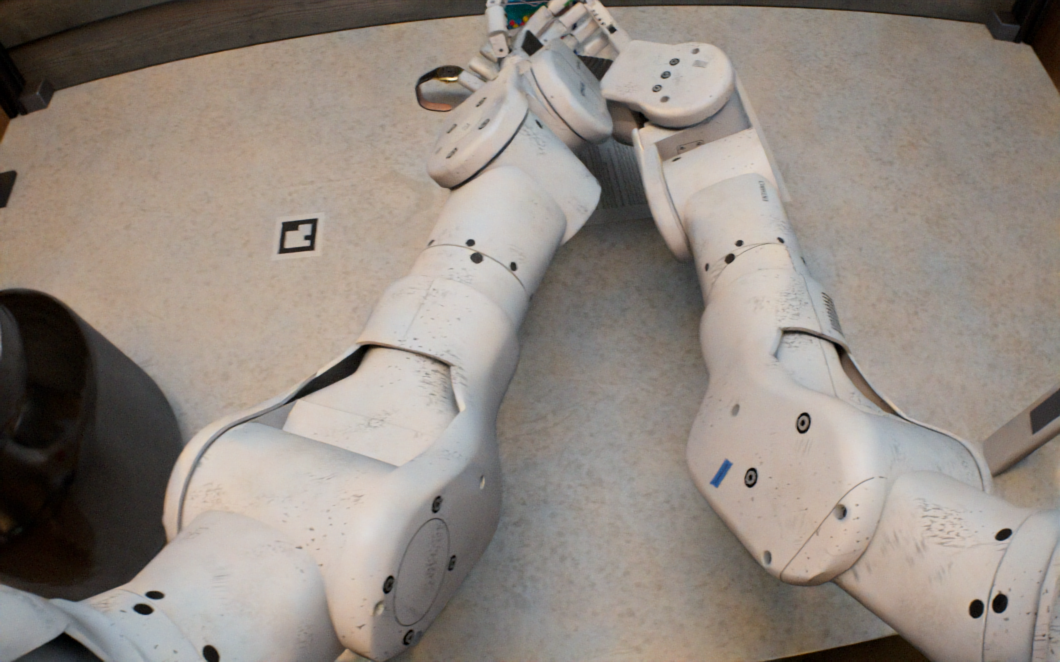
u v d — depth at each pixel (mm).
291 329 750
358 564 289
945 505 288
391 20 947
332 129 869
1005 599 234
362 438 379
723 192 520
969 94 884
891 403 424
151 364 738
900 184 813
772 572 340
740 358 426
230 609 262
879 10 951
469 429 375
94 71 935
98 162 873
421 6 931
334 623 294
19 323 480
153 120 899
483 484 383
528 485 673
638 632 611
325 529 301
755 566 632
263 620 267
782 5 952
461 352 405
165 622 238
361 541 292
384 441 376
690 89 552
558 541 650
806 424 341
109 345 575
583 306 751
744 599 619
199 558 280
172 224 818
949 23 953
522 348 733
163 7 862
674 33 928
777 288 443
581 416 701
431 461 339
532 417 702
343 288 769
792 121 856
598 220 796
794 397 355
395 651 319
